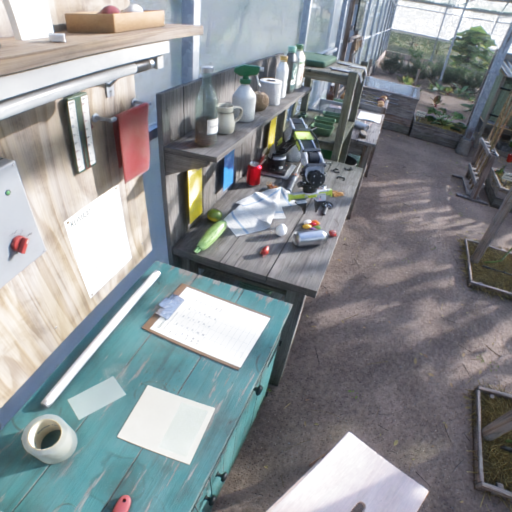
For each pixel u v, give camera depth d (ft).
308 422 5.544
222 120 3.764
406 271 8.770
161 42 2.009
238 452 4.701
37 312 2.623
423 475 4.825
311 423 5.532
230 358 3.263
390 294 8.078
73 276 2.947
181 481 2.339
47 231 2.497
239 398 2.957
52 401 2.664
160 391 2.930
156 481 2.317
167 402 2.854
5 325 2.322
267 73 5.481
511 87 14.627
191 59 3.976
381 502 2.929
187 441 2.595
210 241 4.441
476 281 8.447
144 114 2.833
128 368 3.080
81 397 2.781
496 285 8.323
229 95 4.505
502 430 4.827
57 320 2.889
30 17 1.515
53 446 2.223
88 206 2.857
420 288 8.307
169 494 2.252
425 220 10.792
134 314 3.581
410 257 9.240
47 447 2.398
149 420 2.704
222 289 3.974
